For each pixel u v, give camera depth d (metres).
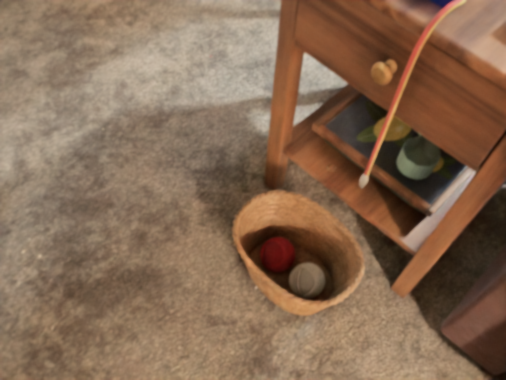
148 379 0.959
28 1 1.479
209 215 1.162
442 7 0.635
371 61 0.725
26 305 1.009
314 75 1.439
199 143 1.268
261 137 1.300
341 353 1.023
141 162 1.219
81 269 1.059
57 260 1.065
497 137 0.655
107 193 1.163
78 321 1.002
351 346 1.033
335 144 1.040
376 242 1.170
